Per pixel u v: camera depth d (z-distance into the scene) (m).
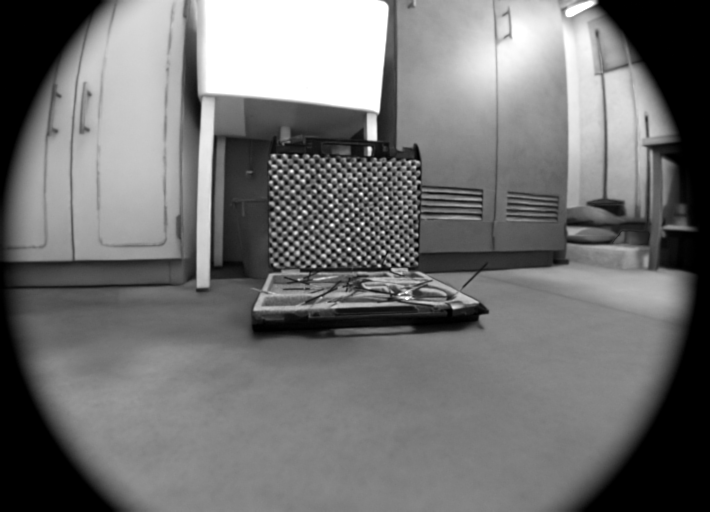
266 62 0.777
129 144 0.767
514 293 0.831
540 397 0.320
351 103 0.864
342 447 0.252
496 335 0.517
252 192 1.371
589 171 1.949
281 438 0.261
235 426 0.274
